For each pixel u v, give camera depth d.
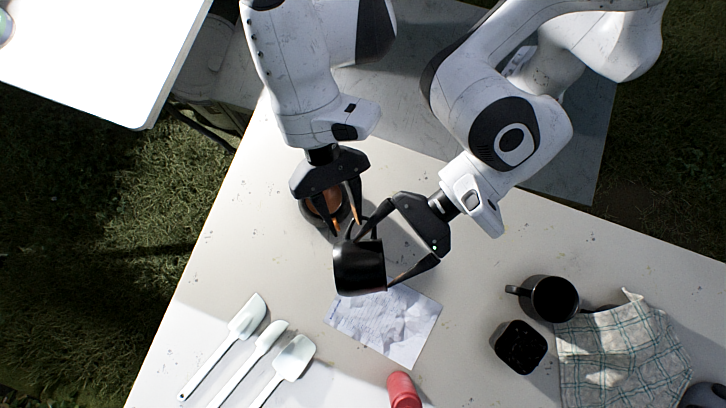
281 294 0.874
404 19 1.141
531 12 0.517
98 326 1.531
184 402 0.839
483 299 0.873
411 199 0.613
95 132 1.672
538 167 0.560
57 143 1.658
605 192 1.659
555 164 1.077
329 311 0.868
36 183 1.625
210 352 0.855
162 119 1.684
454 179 0.573
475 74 0.509
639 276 0.882
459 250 0.889
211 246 0.889
